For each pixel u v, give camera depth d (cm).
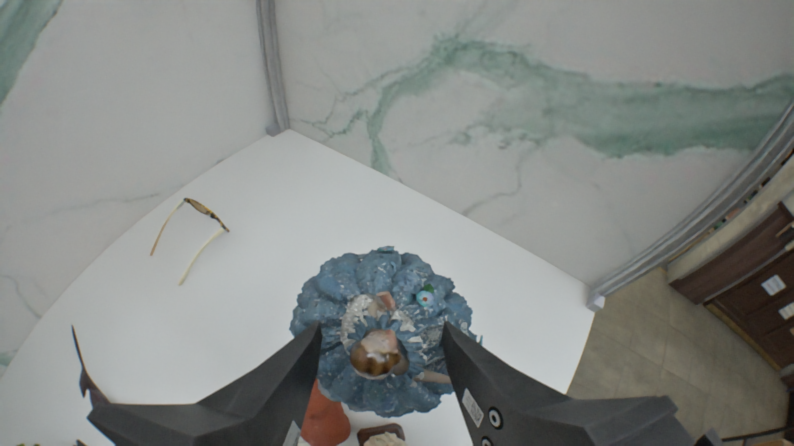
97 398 19.2
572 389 93.8
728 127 17.0
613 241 39.3
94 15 16.3
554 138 35.0
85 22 15.7
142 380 27.4
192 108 45.7
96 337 28.8
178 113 43.5
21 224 19.5
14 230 18.0
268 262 45.8
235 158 62.0
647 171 28.7
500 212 51.0
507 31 27.8
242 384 5.6
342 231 51.8
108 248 40.9
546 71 29.0
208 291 40.4
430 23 32.3
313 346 8.7
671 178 26.7
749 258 80.4
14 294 18.3
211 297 39.8
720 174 20.9
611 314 119.5
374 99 48.7
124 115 33.0
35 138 18.1
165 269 41.2
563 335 41.9
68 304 30.2
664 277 138.1
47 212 24.8
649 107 23.5
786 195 49.3
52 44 12.8
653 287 132.3
